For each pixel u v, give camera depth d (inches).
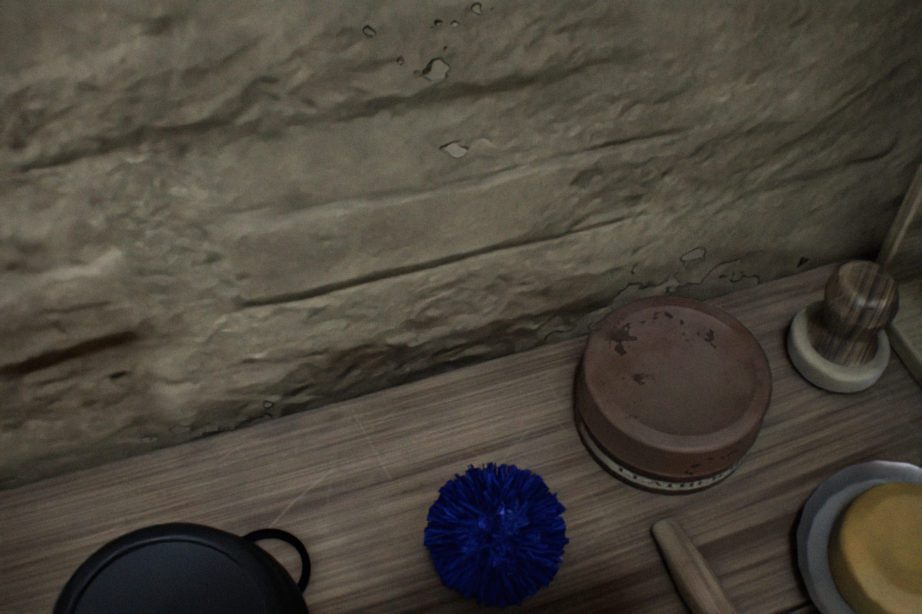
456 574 12.58
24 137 10.37
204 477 14.27
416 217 13.31
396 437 14.79
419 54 11.27
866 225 17.50
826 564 13.27
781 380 15.55
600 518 13.93
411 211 13.19
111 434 14.80
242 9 10.10
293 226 12.68
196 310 13.40
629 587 13.22
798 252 17.43
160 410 14.76
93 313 12.77
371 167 12.40
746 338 14.40
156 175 11.55
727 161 14.72
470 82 11.85
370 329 14.94
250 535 13.52
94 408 14.21
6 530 13.57
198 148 11.39
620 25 12.01
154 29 9.89
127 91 10.34
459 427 14.93
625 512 13.99
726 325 14.57
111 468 14.32
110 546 8.93
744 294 16.75
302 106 11.34
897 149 16.13
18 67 9.63
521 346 16.68
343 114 11.63
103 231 11.86
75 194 11.35
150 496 14.03
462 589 12.33
